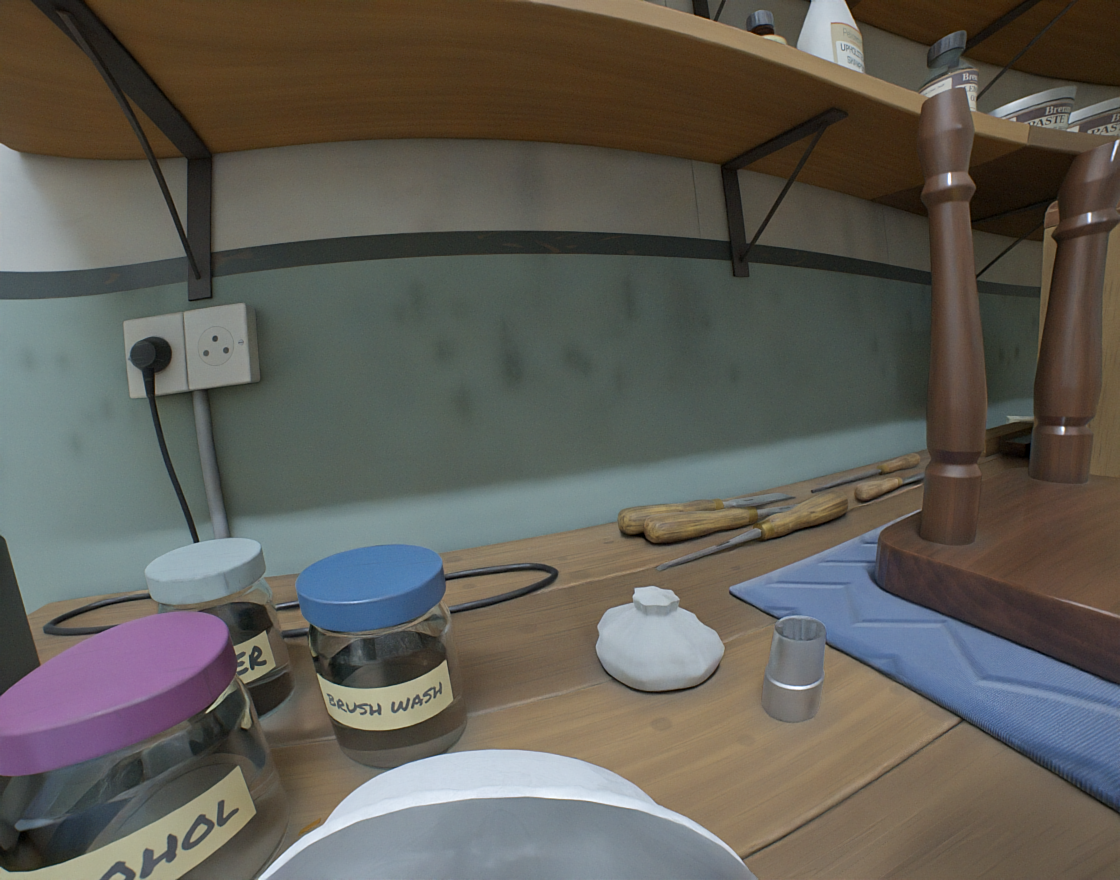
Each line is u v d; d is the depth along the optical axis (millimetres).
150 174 367
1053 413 357
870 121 399
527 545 492
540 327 508
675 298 554
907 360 711
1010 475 397
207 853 121
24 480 359
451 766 81
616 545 472
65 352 360
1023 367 875
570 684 261
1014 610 213
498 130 446
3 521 357
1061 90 484
